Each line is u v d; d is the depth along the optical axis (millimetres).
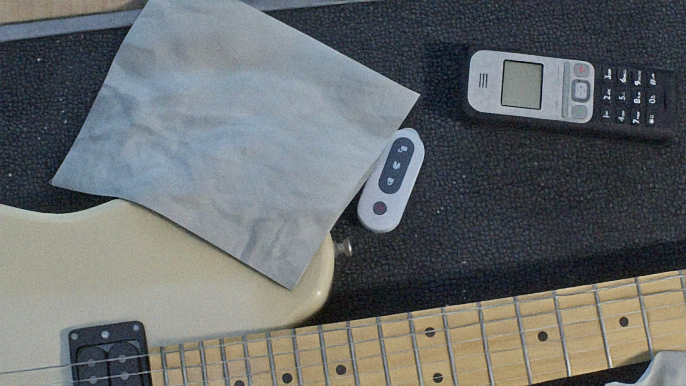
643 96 702
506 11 743
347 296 695
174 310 649
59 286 653
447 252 702
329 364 632
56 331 646
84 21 741
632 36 738
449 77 731
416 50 736
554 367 631
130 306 650
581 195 711
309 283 653
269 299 651
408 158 706
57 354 642
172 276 654
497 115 701
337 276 698
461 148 719
